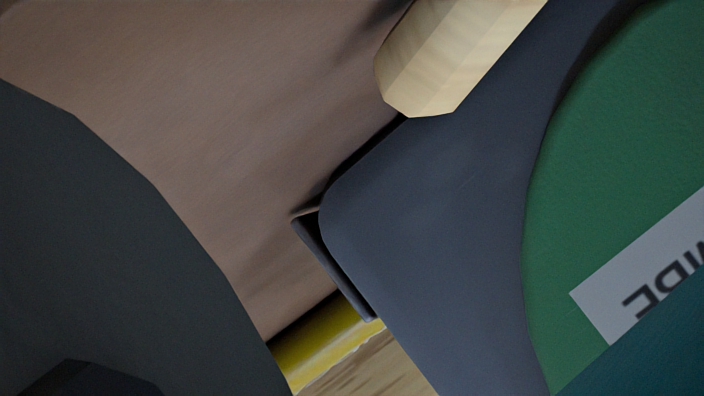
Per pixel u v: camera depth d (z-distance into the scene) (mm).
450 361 195
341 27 151
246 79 145
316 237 203
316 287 264
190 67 133
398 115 197
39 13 105
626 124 183
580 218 186
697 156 181
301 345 277
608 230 185
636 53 182
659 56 182
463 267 194
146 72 127
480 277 193
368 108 184
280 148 174
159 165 150
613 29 186
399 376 317
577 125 185
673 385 51
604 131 184
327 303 279
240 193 179
